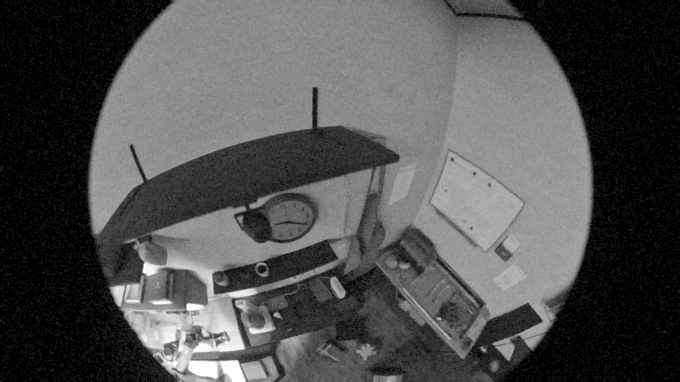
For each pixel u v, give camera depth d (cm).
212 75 23.3
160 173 25.3
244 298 83.7
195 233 43.7
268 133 44.3
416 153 92.3
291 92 40.3
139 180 18.8
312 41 31.8
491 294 67.3
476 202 89.2
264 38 24.5
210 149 35.3
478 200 87.2
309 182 26.4
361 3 25.2
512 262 54.4
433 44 48.0
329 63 39.5
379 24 34.0
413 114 71.8
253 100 35.6
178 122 23.6
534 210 40.3
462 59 57.5
